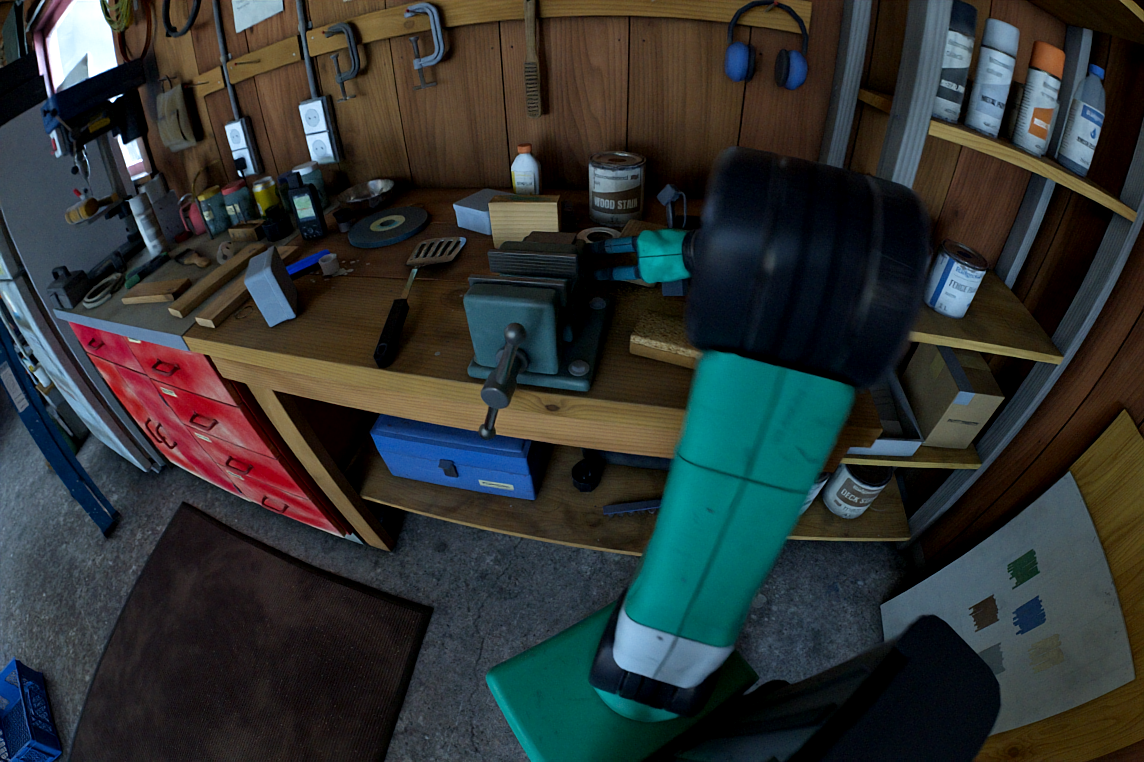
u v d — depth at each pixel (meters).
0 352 0.588
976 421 0.833
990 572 0.694
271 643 0.935
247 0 0.703
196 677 0.774
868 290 0.141
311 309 0.634
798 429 0.183
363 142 0.980
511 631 1.069
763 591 1.140
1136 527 0.344
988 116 0.464
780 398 0.181
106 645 0.709
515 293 0.406
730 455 0.201
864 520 1.187
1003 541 0.689
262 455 0.885
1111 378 0.491
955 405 0.820
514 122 0.908
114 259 0.804
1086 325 0.549
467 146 0.960
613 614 0.365
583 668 0.448
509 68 0.826
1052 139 0.588
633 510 1.018
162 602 0.926
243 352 0.569
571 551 1.265
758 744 0.199
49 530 0.943
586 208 0.900
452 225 0.850
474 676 0.962
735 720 0.330
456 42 0.795
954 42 0.408
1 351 0.593
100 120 0.677
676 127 0.861
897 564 1.146
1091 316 0.533
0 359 0.589
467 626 1.072
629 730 0.388
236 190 0.883
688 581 0.247
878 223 0.139
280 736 0.724
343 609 1.064
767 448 0.193
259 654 0.898
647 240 0.521
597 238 0.780
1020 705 0.428
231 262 0.754
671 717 0.357
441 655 1.000
